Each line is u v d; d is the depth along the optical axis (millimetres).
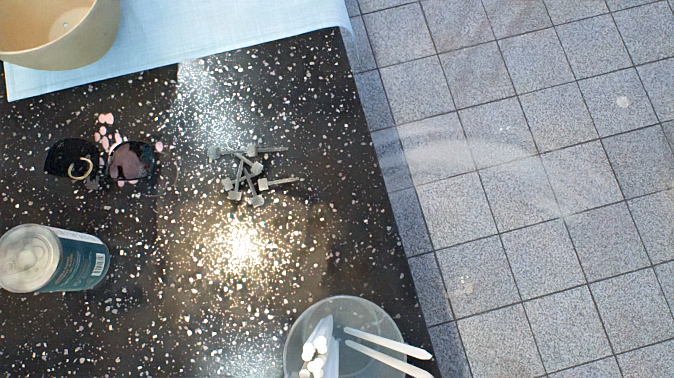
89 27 476
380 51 1446
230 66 584
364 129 565
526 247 1307
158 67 583
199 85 578
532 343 1248
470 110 1401
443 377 1228
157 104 572
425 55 1443
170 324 512
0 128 564
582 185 1349
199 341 508
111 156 542
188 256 529
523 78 1426
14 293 520
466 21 1471
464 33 1461
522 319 1262
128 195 546
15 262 430
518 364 1236
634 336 1253
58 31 588
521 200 1338
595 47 1450
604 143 1378
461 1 1487
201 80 579
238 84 578
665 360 1239
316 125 566
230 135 563
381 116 1397
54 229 449
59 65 503
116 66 582
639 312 1267
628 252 1304
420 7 1484
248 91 576
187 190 547
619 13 1478
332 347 428
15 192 546
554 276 1289
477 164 1363
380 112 1400
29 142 560
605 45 1452
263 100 573
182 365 502
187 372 501
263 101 573
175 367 502
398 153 1370
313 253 530
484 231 1318
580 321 1261
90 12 466
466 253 1303
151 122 566
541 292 1279
